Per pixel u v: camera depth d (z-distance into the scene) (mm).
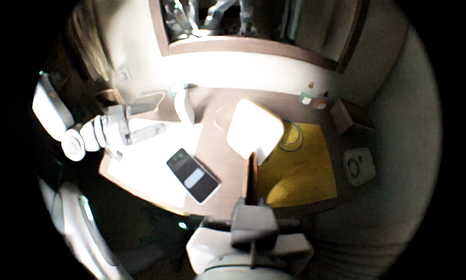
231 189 248
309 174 265
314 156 295
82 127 94
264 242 52
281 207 223
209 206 223
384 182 239
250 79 439
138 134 178
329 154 299
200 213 212
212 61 378
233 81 451
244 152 281
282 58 348
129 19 164
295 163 284
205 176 254
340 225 449
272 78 425
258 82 447
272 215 72
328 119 385
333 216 563
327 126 364
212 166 278
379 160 313
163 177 251
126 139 167
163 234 519
